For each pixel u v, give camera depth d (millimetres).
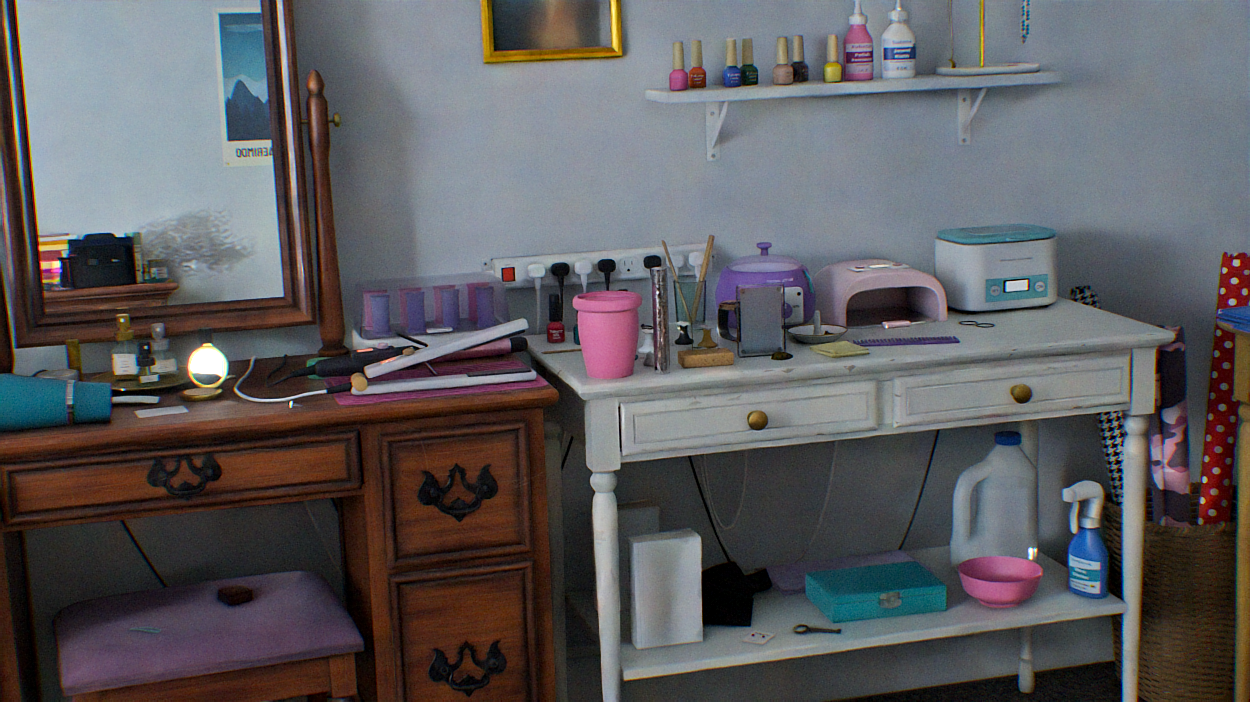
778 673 3412
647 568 2894
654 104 3166
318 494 2643
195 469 2576
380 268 3090
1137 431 2992
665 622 2920
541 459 2724
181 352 3026
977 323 3065
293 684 2667
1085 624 3573
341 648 2660
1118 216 3448
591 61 3122
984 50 3313
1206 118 3460
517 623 2750
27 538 3015
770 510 3366
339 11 2994
